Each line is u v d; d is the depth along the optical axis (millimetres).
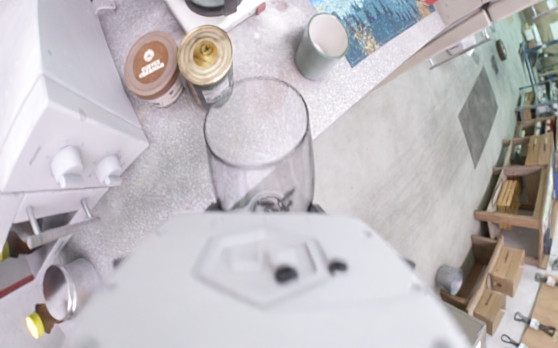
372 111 1488
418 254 1608
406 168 1563
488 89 1964
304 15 421
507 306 1169
